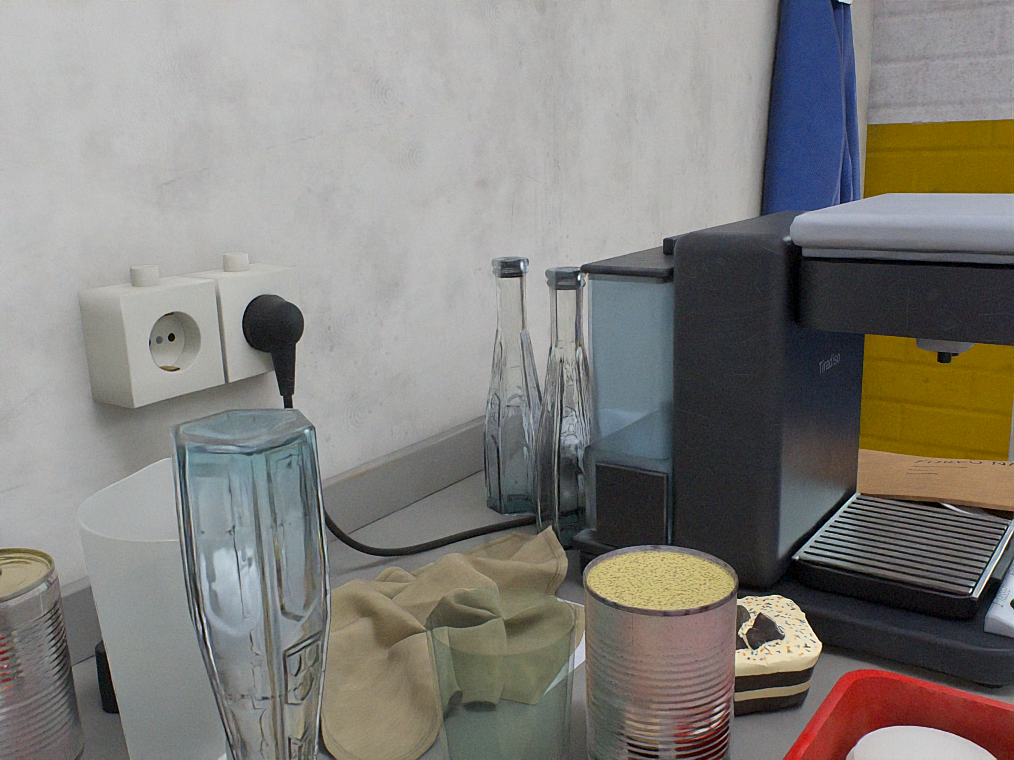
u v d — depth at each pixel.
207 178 0.707
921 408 2.022
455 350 0.964
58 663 0.527
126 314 0.615
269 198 0.755
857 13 1.838
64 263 0.627
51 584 0.521
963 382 1.965
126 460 0.679
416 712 0.568
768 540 0.636
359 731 0.561
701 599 0.472
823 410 0.685
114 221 0.652
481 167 0.965
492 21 0.954
